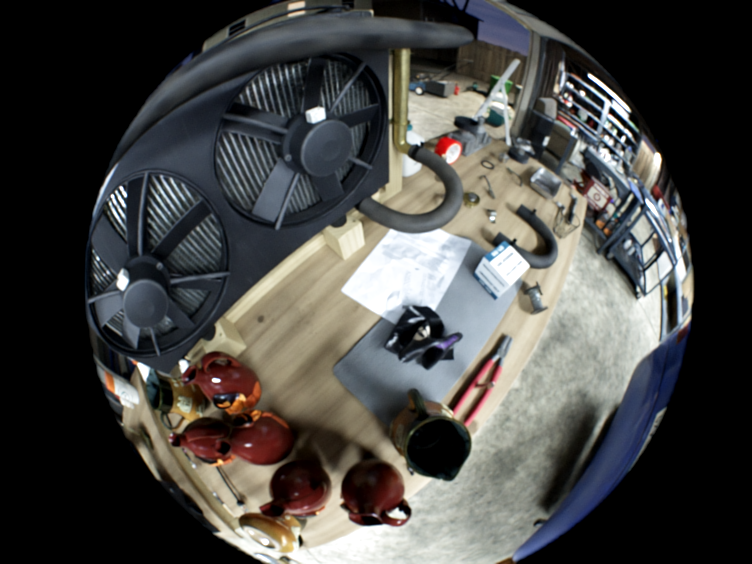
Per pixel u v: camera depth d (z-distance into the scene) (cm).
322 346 46.9
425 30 10.0
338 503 30.2
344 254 54.9
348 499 21.2
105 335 9.1
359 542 64.2
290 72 18.9
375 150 37.3
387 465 29.2
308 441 37.2
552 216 66.1
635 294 134.0
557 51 115.8
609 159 103.8
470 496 81.2
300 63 18.7
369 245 58.9
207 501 20.3
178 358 27.2
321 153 24.4
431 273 54.4
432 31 10.4
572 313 131.4
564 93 272.9
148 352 20.5
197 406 33.5
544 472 80.7
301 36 6.2
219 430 27.8
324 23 6.0
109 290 10.6
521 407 105.5
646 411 27.3
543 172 76.5
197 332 29.2
